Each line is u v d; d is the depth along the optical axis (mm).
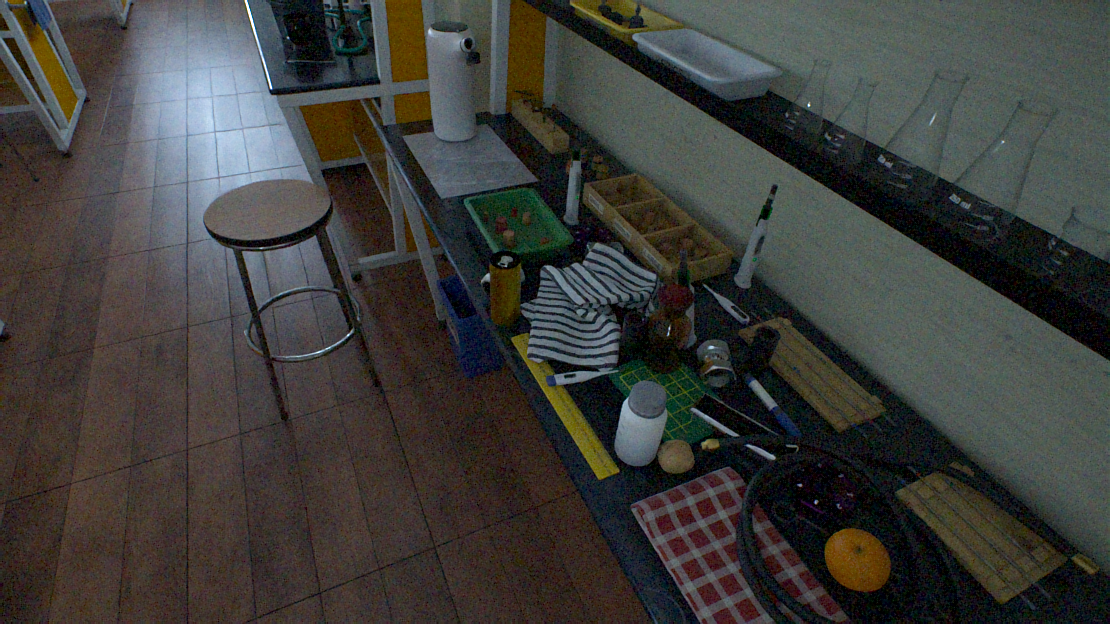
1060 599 696
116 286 2301
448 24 1428
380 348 2102
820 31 926
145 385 1923
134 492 1628
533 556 1537
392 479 1695
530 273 1144
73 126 3237
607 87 1548
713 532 736
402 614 1413
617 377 937
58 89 3186
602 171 1436
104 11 5148
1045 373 753
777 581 692
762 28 1030
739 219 1208
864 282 969
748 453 826
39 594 1411
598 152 1572
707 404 870
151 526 1554
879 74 855
